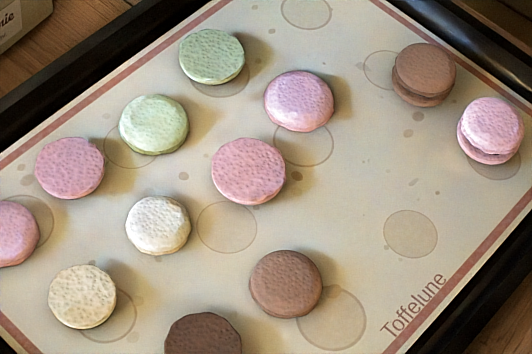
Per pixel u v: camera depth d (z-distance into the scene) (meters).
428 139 0.628
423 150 0.622
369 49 0.666
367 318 0.550
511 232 0.596
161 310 0.539
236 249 0.566
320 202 0.591
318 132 0.621
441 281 0.569
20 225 0.547
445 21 0.684
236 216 0.579
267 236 0.574
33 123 0.606
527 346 0.557
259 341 0.535
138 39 0.651
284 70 0.647
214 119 0.618
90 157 0.578
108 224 0.566
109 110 0.613
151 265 0.554
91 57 0.627
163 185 0.586
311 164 0.606
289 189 0.594
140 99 0.609
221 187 0.577
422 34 0.680
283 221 0.581
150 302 0.541
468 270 0.575
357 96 0.641
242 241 0.570
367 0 0.693
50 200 0.571
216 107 0.623
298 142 0.615
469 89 0.656
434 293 0.564
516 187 0.614
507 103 0.621
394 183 0.605
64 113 0.608
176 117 0.602
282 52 0.656
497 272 0.579
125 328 0.531
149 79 0.630
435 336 0.552
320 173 0.603
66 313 0.520
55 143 0.581
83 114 0.609
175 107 0.607
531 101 0.661
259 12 0.674
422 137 0.628
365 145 0.619
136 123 0.597
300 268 0.552
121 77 0.629
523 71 0.662
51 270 0.545
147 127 0.596
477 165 0.620
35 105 0.607
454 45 0.683
